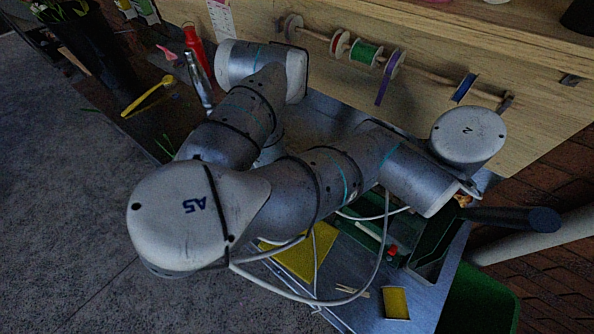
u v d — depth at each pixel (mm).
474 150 341
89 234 1617
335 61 771
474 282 916
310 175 284
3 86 2655
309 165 296
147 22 1347
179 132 940
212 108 1022
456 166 378
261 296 1377
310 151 335
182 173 199
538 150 569
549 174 610
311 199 273
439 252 440
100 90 1113
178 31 1308
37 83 2676
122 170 1933
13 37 3348
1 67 2889
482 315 913
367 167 351
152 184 184
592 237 645
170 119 986
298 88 475
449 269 624
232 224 200
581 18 315
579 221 569
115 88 1116
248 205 215
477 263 902
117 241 1585
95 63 997
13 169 1960
